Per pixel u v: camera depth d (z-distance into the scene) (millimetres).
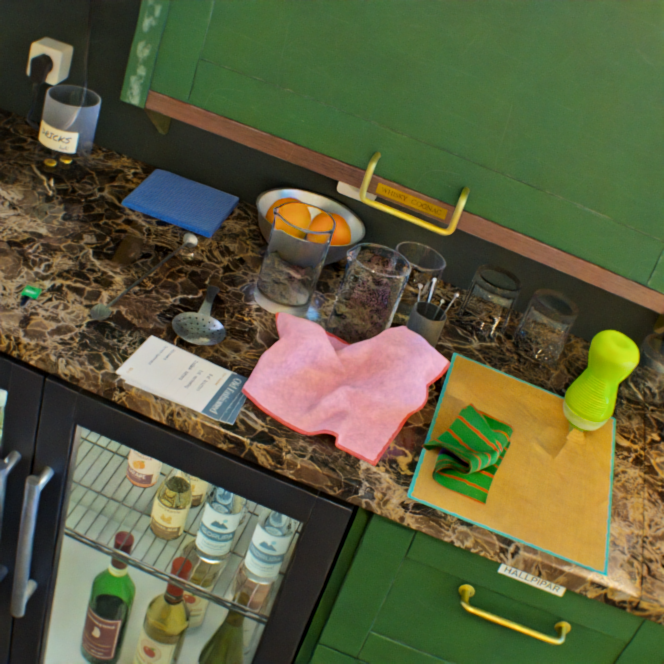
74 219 1616
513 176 1501
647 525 1392
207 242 1678
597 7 1358
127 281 1515
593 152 1453
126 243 1602
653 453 1549
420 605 1384
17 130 1816
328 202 1777
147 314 1460
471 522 1291
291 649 1488
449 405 1494
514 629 1311
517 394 1572
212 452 1357
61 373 1330
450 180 1525
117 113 1824
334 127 1534
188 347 1425
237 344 1466
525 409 1544
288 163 1786
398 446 1380
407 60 1463
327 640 1452
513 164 1493
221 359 1425
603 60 1390
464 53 1438
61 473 1447
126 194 1733
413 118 1501
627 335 1767
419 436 1412
